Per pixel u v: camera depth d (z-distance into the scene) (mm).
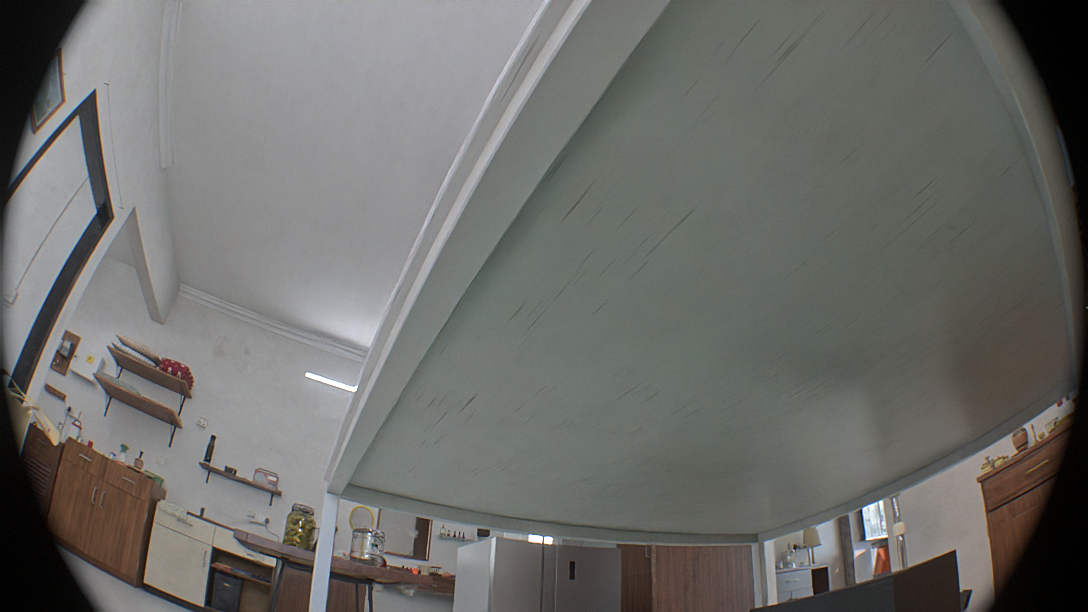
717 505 994
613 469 757
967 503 1432
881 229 320
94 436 2640
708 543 1289
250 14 1895
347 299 3851
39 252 1679
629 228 340
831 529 3721
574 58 209
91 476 2186
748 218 325
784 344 454
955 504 1494
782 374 503
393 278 3619
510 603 2463
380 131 2577
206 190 2868
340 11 1966
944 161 258
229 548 2659
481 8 2006
